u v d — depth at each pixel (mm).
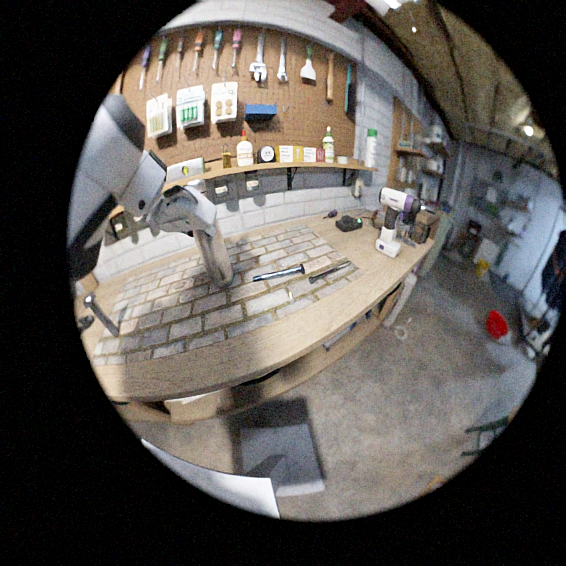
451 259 1996
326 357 724
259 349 215
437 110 1397
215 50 164
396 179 1119
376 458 278
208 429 324
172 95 185
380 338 1027
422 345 898
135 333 131
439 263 1904
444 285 1477
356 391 690
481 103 456
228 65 244
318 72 427
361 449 350
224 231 575
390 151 957
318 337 246
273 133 492
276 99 422
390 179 1066
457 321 994
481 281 1416
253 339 230
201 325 226
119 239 236
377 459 271
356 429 469
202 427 316
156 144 236
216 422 389
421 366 747
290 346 227
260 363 193
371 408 574
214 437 296
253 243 525
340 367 849
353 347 803
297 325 266
